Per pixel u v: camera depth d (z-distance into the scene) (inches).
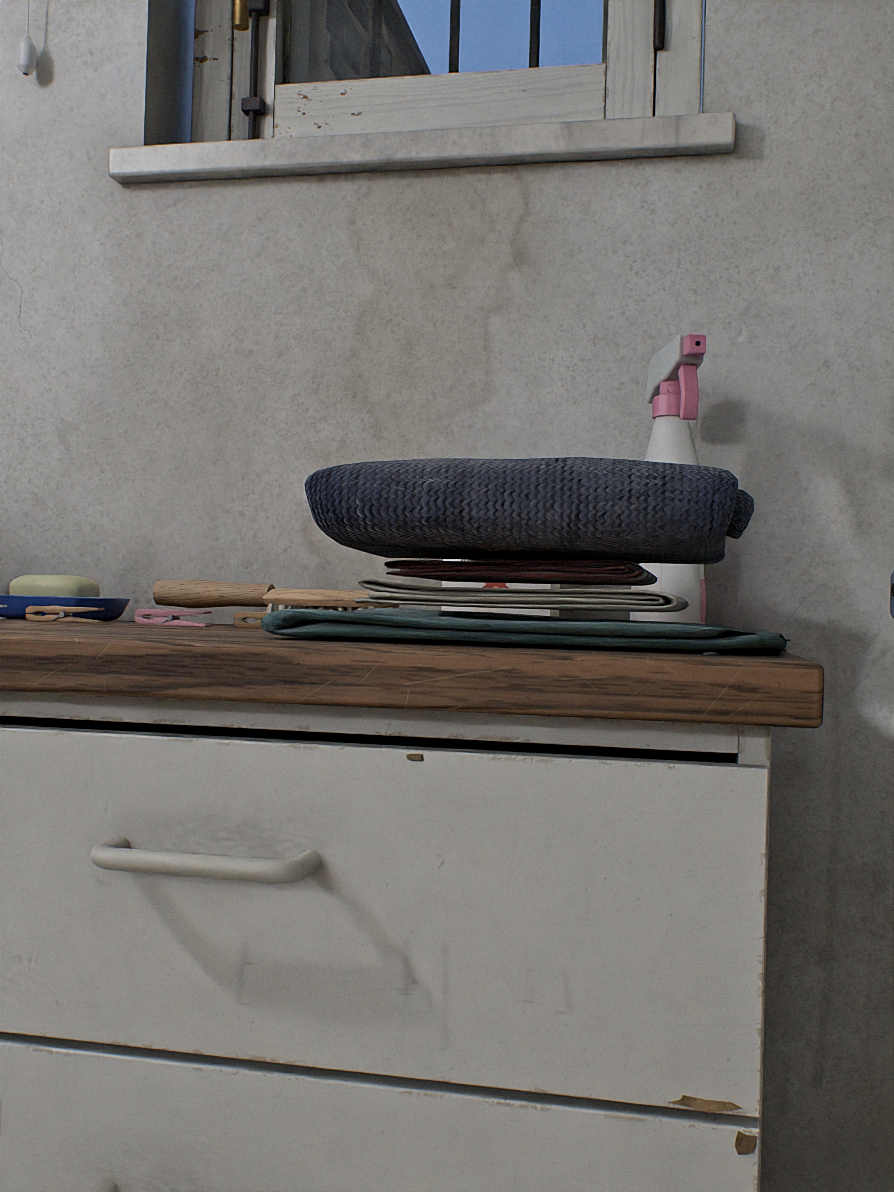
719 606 41.51
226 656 24.41
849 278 40.76
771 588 41.16
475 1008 23.63
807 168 41.10
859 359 40.66
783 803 40.93
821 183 41.00
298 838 24.46
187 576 45.63
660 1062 22.86
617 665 22.75
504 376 43.19
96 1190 24.73
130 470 46.22
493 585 40.12
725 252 41.62
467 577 28.97
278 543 44.87
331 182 44.69
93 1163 25.27
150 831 25.15
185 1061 25.01
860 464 40.61
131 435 46.23
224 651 24.42
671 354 38.08
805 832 40.76
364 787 24.19
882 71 40.64
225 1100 24.68
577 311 42.67
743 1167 22.50
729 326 41.56
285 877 23.17
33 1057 25.61
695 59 45.95
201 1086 24.80
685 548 25.88
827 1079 40.42
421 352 43.86
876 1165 40.02
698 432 41.74
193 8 52.37
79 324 46.77
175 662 24.64
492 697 23.24
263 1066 24.86
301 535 44.69
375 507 25.80
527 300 43.07
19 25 47.51
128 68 46.48
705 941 22.73
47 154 47.14
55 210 47.04
